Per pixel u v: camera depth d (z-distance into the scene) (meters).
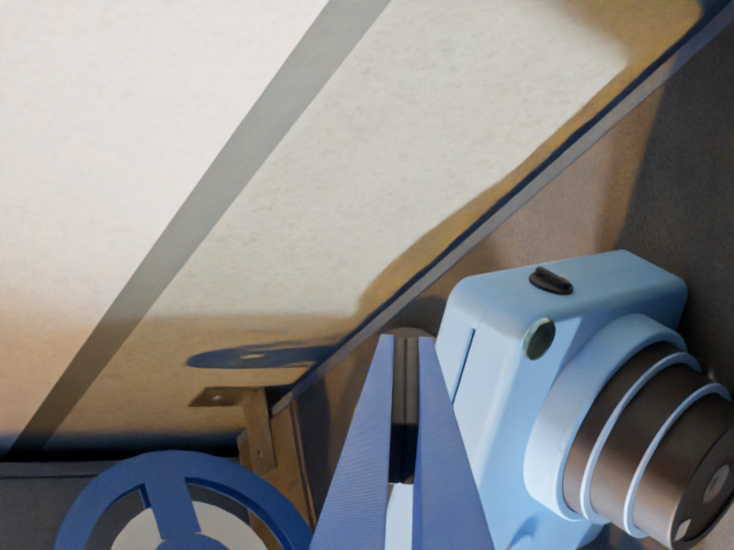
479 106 0.564
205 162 0.573
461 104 0.560
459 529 0.135
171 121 0.536
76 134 0.533
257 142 0.563
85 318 0.717
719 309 0.482
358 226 0.660
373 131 0.570
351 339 0.769
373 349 0.704
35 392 0.817
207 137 0.553
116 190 0.584
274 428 0.856
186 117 0.535
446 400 0.174
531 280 0.452
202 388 0.859
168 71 0.501
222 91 0.521
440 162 0.608
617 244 0.541
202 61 0.498
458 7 0.490
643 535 0.459
